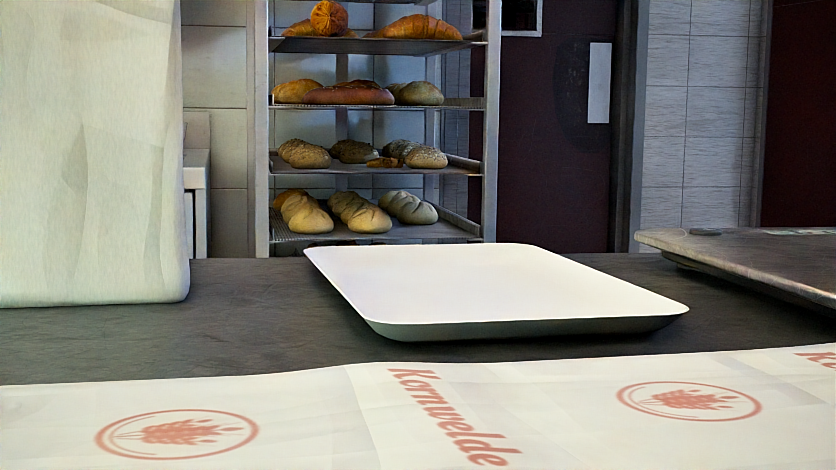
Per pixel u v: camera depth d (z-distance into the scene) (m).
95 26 0.437
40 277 0.439
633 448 0.212
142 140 0.445
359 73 2.609
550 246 4.214
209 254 2.300
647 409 0.240
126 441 0.212
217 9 2.527
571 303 0.460
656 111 4.083
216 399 0.243
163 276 0.450
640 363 0.283
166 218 0.449
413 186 2.671
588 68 4.146
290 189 2.432
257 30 1.868
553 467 0.198
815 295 0.409
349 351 0.371
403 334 0.374
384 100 2.036
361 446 0.209
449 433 0.215
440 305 0.451
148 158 0.446
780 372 0.275
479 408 0.235
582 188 4.206
